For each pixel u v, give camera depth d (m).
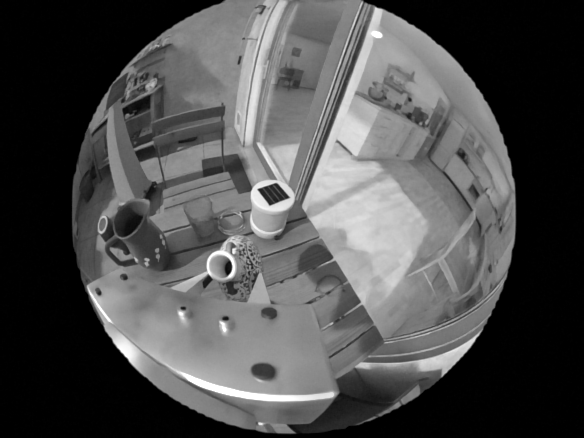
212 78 1.540
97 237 0.735
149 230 0.252
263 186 0.403
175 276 0.328
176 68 1.121
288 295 0.375
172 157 1.615
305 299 0.377
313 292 0.392
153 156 1.564
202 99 1.718
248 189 1.541
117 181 0.786
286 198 0.392
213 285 0.347
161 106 1.398
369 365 0.627
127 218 0.237
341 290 0.406
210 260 0.120
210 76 1.501
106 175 1.167
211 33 0.911
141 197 1.032
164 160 1.559
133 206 0.243
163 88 1.224
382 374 0.518
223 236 0.432
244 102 1.655
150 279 0.296
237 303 0.063
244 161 1.795
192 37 0.809
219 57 1.321
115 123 0.486
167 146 1.729
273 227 0.421
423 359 0.317
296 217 0.527
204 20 0.586
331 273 0.434
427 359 0.292
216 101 1.848
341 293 0.403
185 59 1.083
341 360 0.284
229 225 0.457
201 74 1.410
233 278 0.127
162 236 0.302
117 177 0.764
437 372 0.170
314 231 0.509
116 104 0.384
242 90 1.669
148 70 0.821
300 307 0.063
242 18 0.859
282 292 0.377
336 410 0.352
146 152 1.586
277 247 0.450
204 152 1.770
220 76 1.571
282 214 0.395
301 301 0.372
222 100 1.879
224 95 1.832
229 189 0.892
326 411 0.372
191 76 1.356
